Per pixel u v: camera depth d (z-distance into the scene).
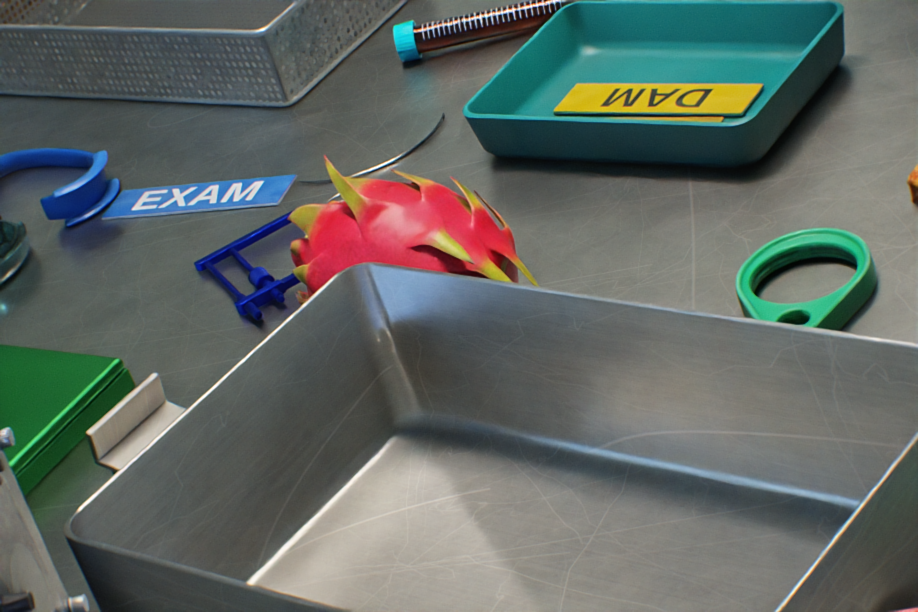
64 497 1.121
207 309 1.229
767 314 1.057
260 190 1.317
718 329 0.932
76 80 1.515
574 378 1.002
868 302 1.063
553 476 1.018
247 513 1.016
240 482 1.010
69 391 1.163
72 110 1.485
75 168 1.414
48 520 1.108
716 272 1.119
